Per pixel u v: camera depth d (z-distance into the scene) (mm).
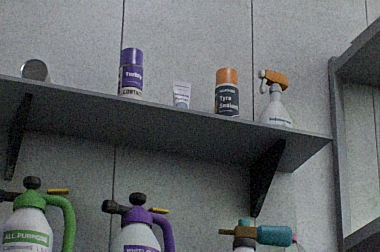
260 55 2712
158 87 2544
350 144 2693
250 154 2472
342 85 2729
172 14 2662
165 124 2319
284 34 2776
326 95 2736
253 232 2301
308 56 2773
